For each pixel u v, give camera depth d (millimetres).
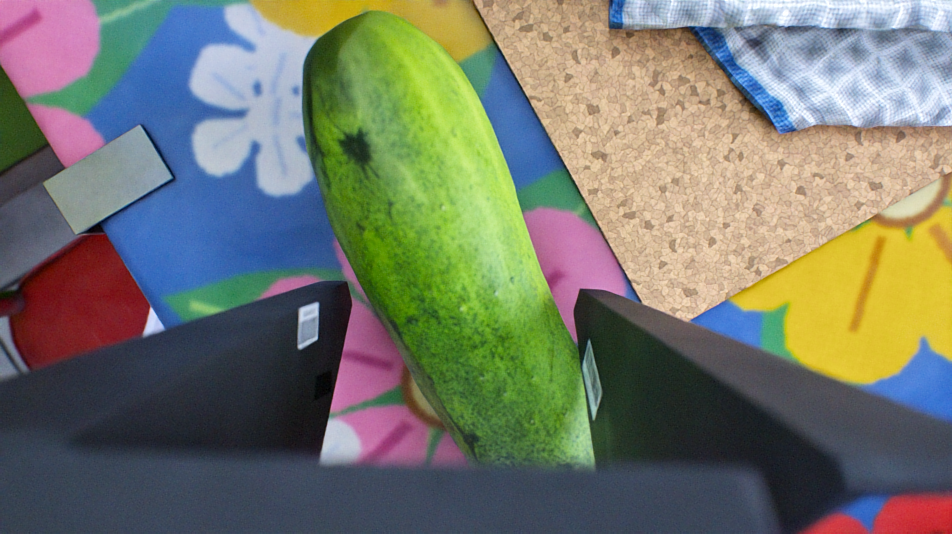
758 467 52
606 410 107
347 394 160
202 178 154
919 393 160
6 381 52
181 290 157
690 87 149
